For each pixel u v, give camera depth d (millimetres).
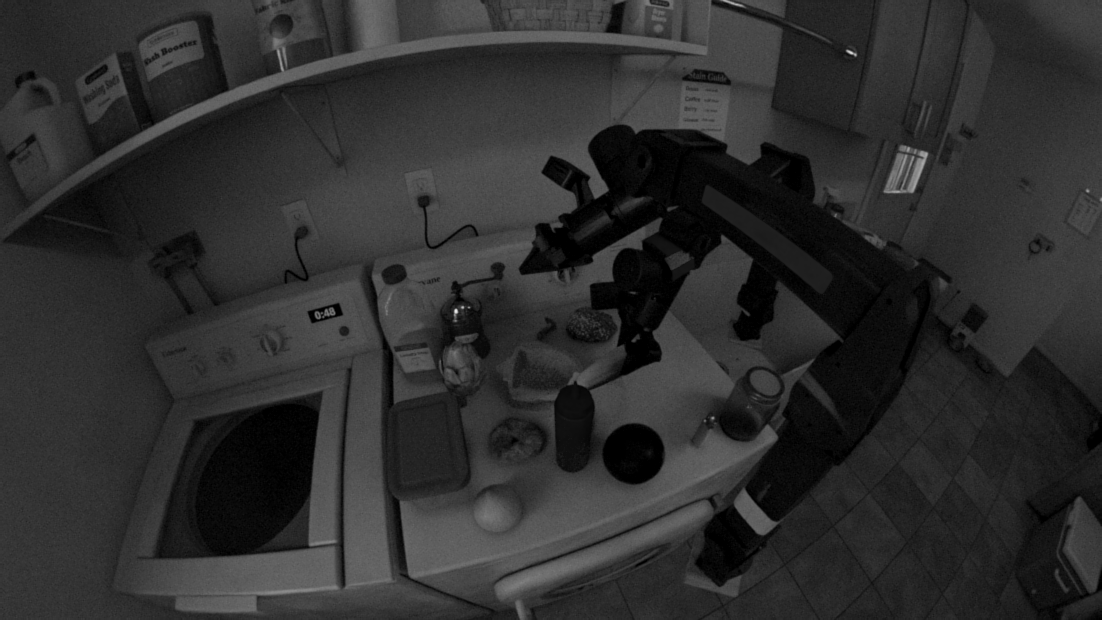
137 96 289
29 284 235
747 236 222
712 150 259
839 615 820
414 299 628
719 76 793
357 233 782
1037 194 1020
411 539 450
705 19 444
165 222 540
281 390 655
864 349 144
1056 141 742
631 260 462
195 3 309
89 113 237
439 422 511
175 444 513
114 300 482
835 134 1046
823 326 919
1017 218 1235
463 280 775
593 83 733
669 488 508
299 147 602
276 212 665
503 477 536
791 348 1060
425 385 688
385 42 457
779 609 905
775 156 454
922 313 156
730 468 543
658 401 643
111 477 373
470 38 382
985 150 1335
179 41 246
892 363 129
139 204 480
